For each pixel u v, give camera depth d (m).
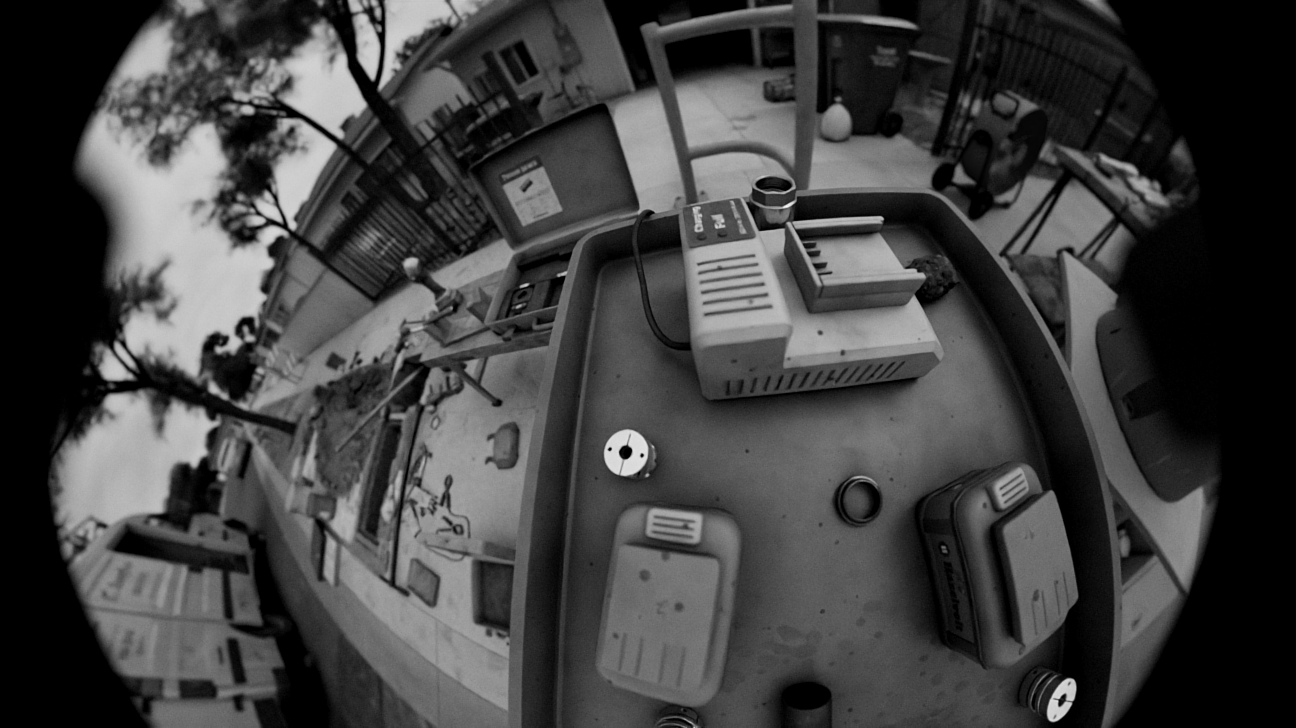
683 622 0.099
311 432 2.427
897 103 1.726
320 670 0.845
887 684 0.076
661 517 0.132
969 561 0.070
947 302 0.167
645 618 0.104
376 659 0.853
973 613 0.057
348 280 2.813
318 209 6.200
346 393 1.886
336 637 0.978
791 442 0.175
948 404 0.139
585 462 0.220
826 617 0.116
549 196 0.785
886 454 0.146
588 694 0.130
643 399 0.229
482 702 0.675
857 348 0.136
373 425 1.766
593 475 0.212
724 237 0.158
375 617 0.995
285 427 2.748
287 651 0.805
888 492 0.135
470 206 3.018
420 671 0.790
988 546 0.064
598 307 0.296
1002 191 0.749
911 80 1.843
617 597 0.112
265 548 1.996
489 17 2.510
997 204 0.807
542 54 3.582
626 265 0.314
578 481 0.214
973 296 0.156
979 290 0.147
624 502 0.195
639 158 2.273
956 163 0.826
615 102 4.303
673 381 0.228
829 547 0.136
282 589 1.427
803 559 0.139
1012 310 0.113
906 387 0.158
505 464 1.149
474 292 0.795
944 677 0.059
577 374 0.250
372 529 1.463
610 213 0.815
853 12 1.401
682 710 0.109
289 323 3.530
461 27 2.901
